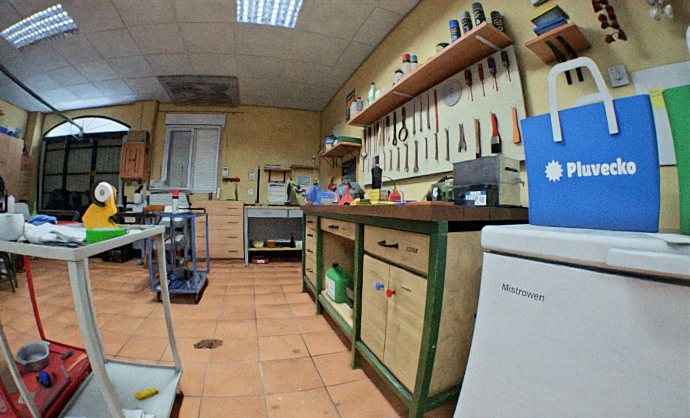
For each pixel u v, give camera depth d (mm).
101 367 321
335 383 1117
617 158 349
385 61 2306
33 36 842
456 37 1146
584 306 311
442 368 792
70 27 1114
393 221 944
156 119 3531
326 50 2561
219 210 3634
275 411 875
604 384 223
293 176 4426
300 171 4468
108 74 2225
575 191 462
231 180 4041
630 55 428
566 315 344
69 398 475
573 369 298
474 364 549
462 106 1359
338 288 1761
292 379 1130
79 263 324
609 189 375
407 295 878
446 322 784
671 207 368
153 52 2104
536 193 570
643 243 214
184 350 1228
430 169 1672
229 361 1216
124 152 3066
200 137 3911
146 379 743
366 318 1190
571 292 343
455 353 812
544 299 398
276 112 4289
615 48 484
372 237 1158
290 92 3695
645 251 208
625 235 275
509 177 892
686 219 181
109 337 1097
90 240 461
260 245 3738
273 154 4294
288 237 4402
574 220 466
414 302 836
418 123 1788
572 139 456
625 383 182
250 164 4160
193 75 2852
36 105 2067
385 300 1026
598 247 298
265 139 4238
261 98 3869
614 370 215
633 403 147
